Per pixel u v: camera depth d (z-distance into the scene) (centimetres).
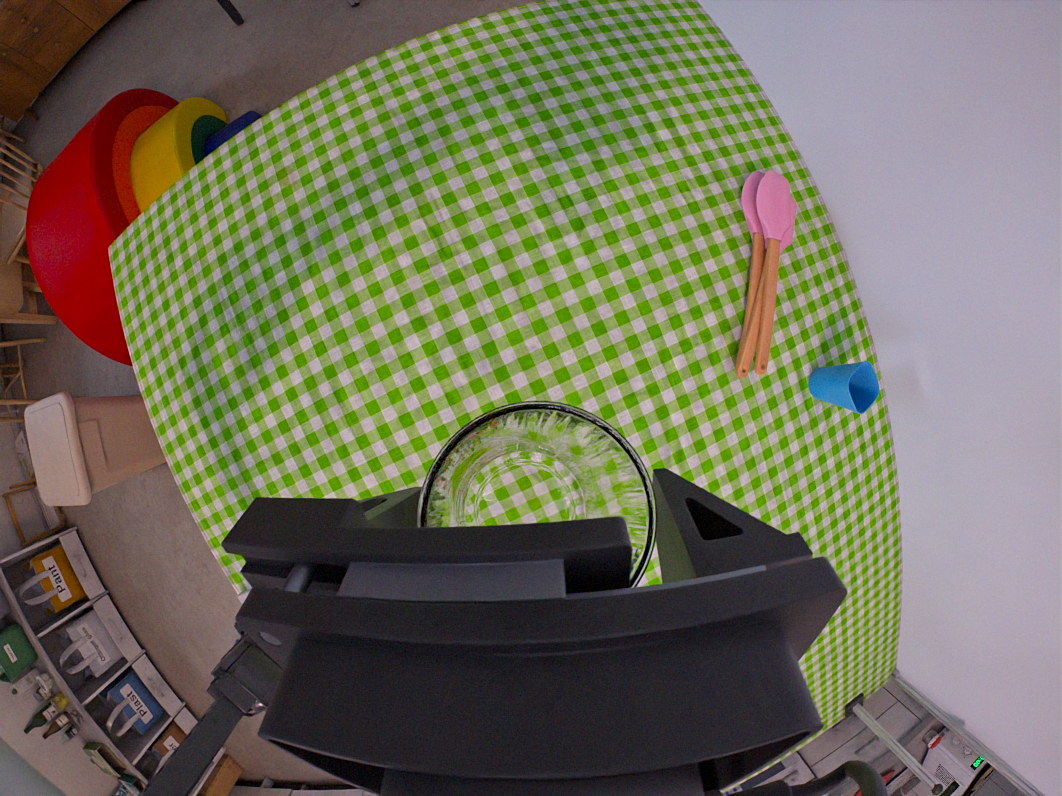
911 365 46.2
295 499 7.9
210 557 130.6
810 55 35.3
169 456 46.0
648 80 46.4
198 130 92.0
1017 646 27.2
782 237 44.9
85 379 116.9
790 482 53.8
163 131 77.4
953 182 26.9
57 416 70.1
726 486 52.8
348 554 6.4
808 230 50.4
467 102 45.1
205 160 42.0
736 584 5.1
